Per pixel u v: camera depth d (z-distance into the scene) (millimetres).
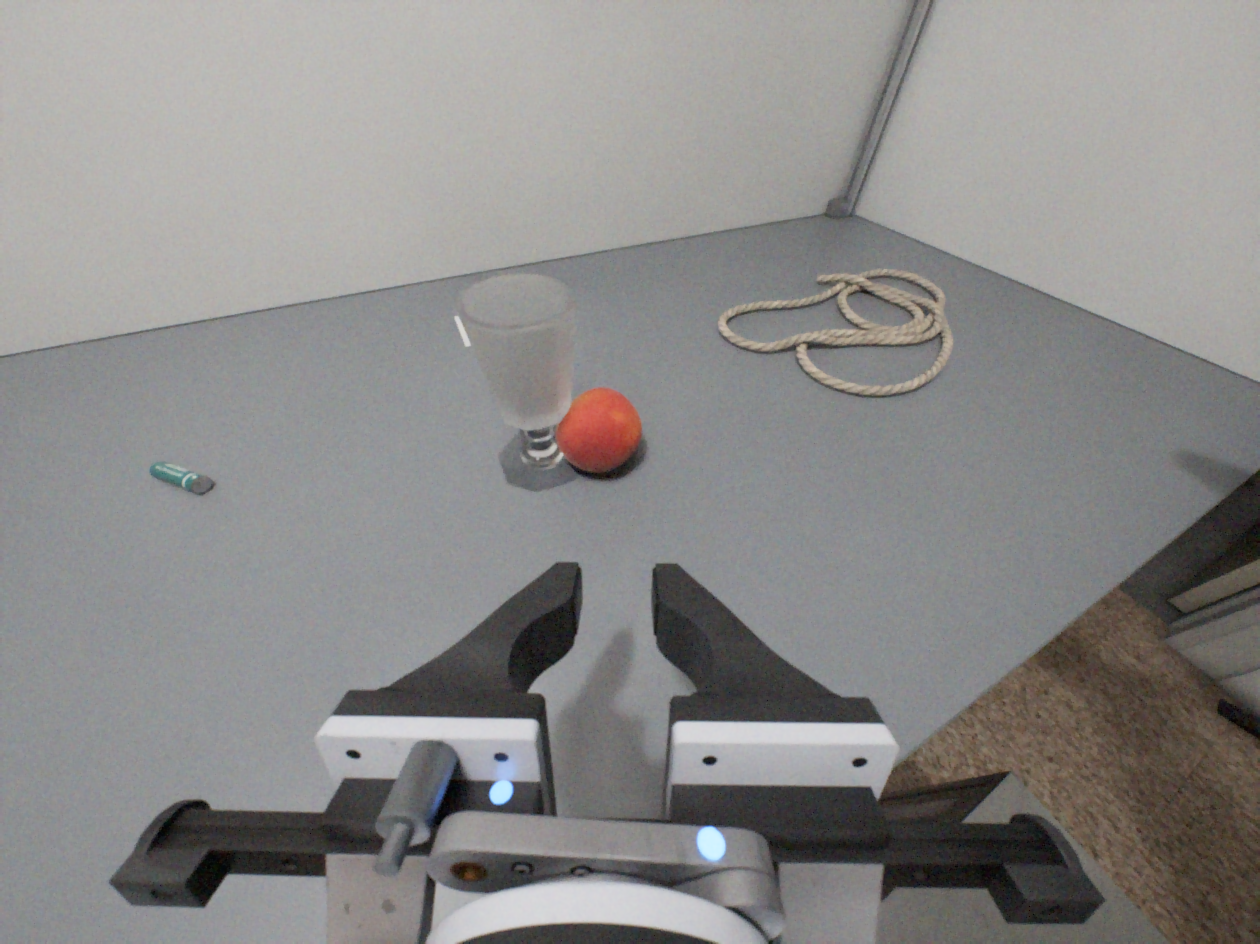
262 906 190
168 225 454
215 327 513
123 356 468
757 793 82
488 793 82
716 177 702
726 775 83
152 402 418
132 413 406
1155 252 534
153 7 362
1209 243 495
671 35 543
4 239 409
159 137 411
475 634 117
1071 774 820
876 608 294
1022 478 381
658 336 526
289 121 443
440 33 450
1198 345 527
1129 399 466
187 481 335
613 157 610
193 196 448
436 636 273
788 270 670
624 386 456
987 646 278
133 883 73
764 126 680
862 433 416
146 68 381
